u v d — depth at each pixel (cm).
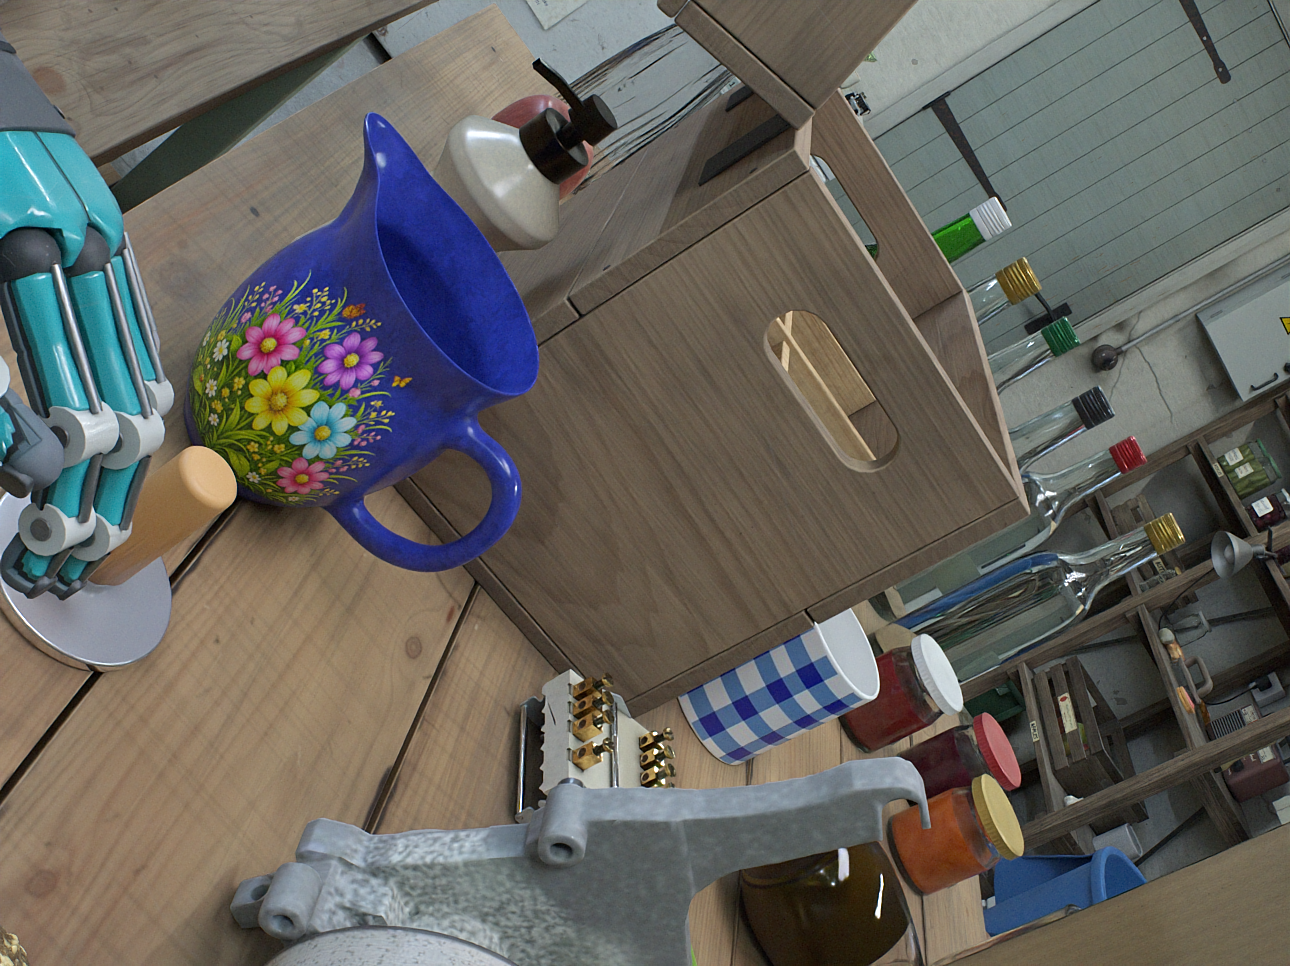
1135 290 382.2
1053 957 52.3
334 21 92.2
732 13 47.2
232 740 42.5
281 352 43.6
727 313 53.4
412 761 50.5
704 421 56.1
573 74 294.6
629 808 36.3
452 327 52.1
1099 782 325.8
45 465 18.7
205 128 145.2
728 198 50.9
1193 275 376.8
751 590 60.4
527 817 54.2
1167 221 370.6
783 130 53.7
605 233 60.7
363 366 43.7
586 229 65.5
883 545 58.7
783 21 47.2
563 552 60.0
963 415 55.1
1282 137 355.2
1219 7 338.2
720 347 54.2
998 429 63.4
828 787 36.1
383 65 80.6
